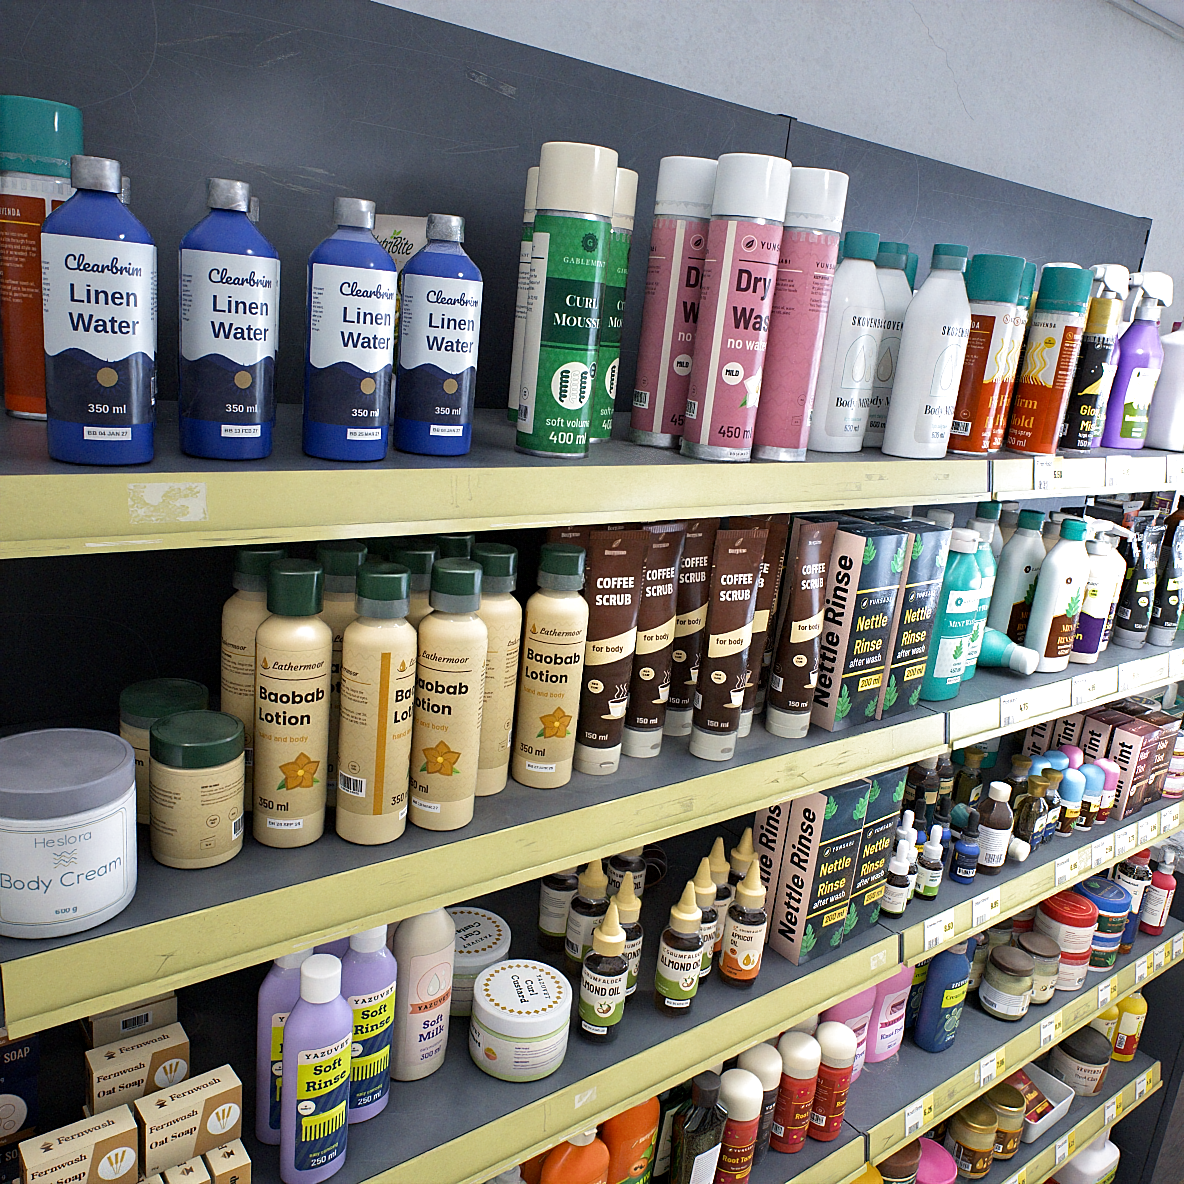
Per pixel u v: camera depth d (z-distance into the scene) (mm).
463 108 1084
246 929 738
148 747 808
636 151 1228
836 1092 1369
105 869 691
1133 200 2127
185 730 769
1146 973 1893
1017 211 1713
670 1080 1087
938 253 1119
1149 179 2143
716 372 942
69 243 614
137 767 814
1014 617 1488
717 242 922
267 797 803
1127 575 1687
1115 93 1986
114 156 902
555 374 863
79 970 672
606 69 1174
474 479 768
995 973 1693
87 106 880
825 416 1111
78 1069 977
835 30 1514
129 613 1015
